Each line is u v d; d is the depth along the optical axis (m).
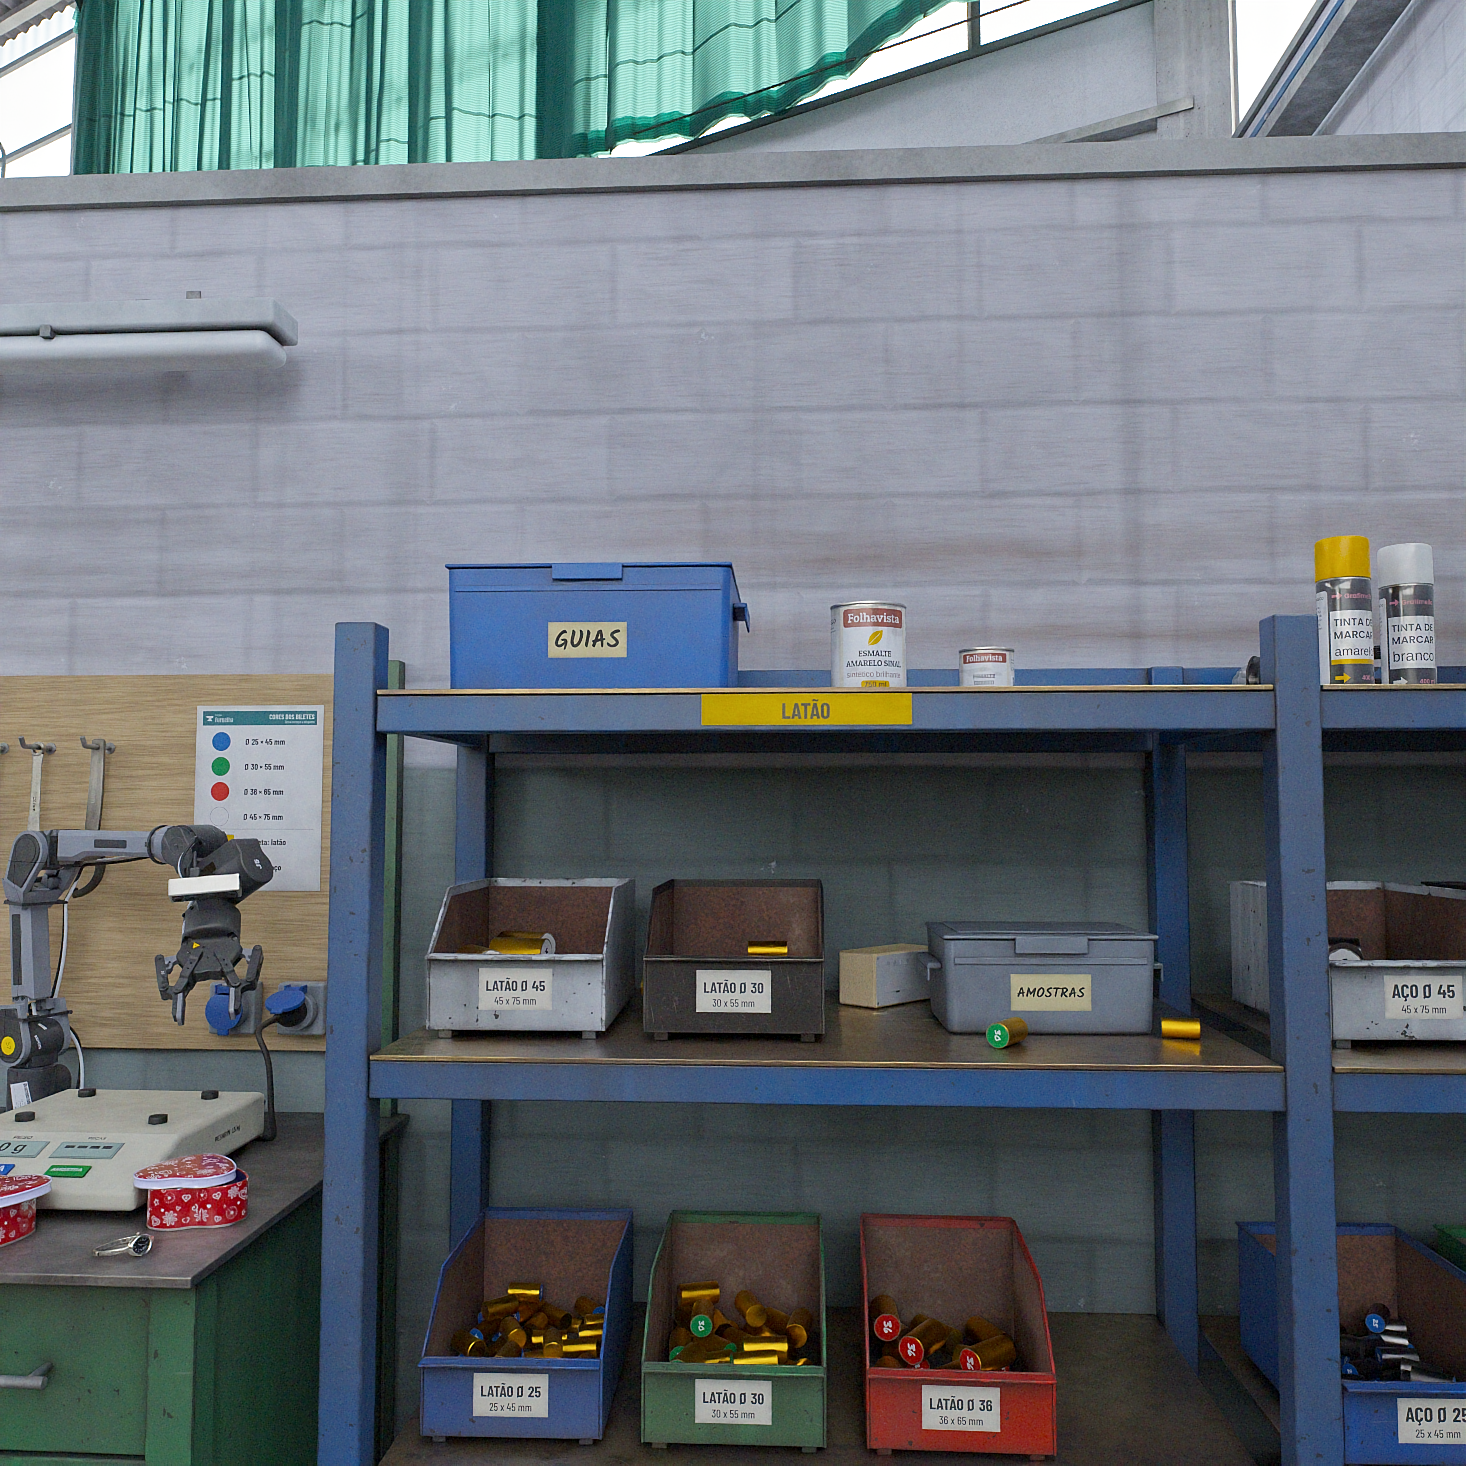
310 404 2.070
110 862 1.887
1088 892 1.939
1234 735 1.894
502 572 1.593
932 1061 1.393
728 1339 1.661
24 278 2.117
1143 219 2.006
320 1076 1.993
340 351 2.073
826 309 2.028
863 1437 1.512
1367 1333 1.729
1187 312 1.991
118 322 1.915
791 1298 1.779
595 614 1.585
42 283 2.114
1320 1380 1.338
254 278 2.091
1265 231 1.993
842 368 2.019
